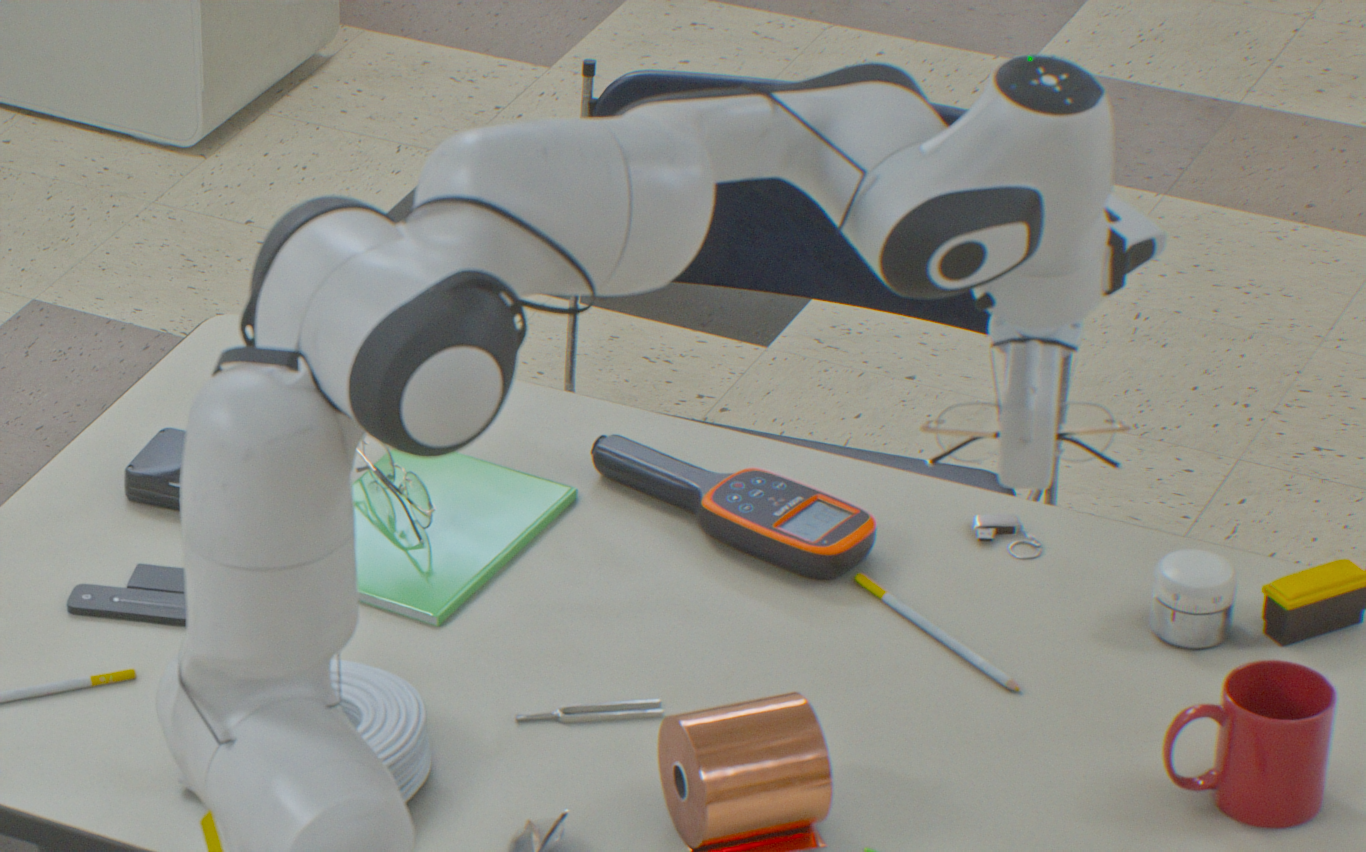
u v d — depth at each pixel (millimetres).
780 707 2932
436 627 3225
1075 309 2643
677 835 2974
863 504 3344
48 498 3425
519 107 5649
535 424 3482
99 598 3274
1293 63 5627
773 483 3309
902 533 3303
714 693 3125
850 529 3242
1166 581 3122
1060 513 3315
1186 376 4927
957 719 3078
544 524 3339
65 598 3292
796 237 3951
